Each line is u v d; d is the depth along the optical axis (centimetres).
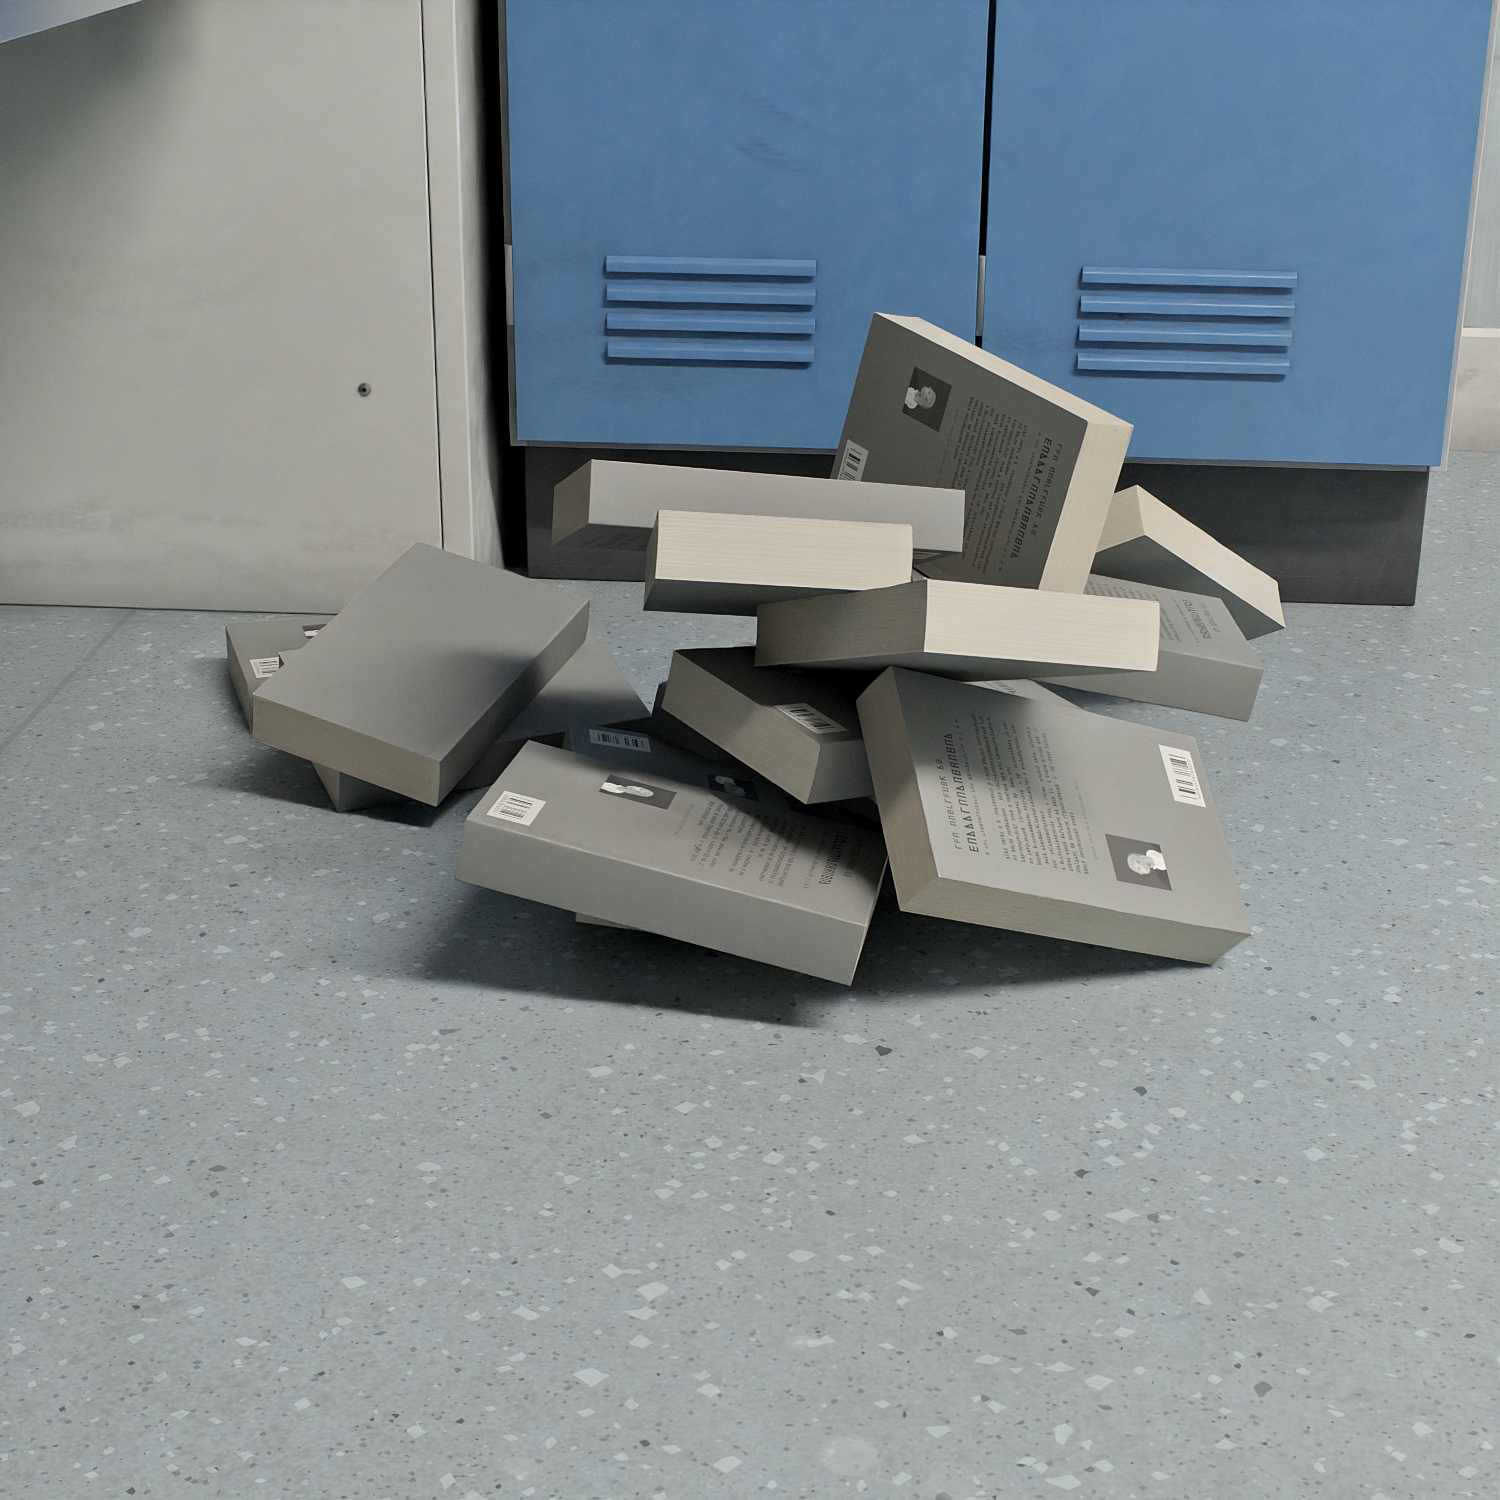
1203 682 123.3
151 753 137.5
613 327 154.7
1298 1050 106.9
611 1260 91.6
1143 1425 82.7
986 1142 99.6
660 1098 102.7
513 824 107.0
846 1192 96.1
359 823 128.7
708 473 113.3
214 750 138.0
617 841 107.7
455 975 112.9
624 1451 81.3
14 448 156.9
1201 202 149.4
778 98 149.0
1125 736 115.5
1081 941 110.5
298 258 151.0
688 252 152.9
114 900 119.9
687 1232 93.4
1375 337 151.7
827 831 114.1
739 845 110.3
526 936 116.6
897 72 147.9
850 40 147.5
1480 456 198.5
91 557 159.3
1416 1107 102.4
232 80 147.2
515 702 132.7
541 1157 98.3
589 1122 100.8
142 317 153.1
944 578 124.0
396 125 147.5
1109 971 113.7
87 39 147.0
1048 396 118.9
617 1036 107.6
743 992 111.5
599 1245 92.5
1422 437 153.8
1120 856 110.5
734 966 113.9
